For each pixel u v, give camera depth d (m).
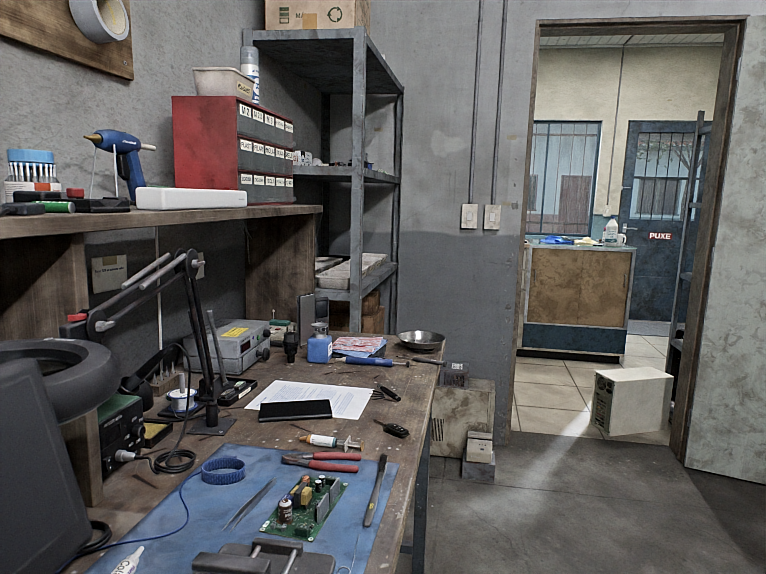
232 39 1.621
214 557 0.482
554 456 2.655
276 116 1.455
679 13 2.280
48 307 0.669
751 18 2.198
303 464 0.829
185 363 1.249
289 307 1.662
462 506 2.200
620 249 4.012
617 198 5.617
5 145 0.868
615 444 2.806
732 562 1.902
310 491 0.729
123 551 0.627
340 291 1.784
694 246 5.577
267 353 1.321
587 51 5.419
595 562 1.881
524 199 2.523
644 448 2.770
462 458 2.587
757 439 2.417
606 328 4.131
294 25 1.683
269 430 0.962
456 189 2.566
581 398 3.451
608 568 1.852
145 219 0.756
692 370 2.570
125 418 0.814
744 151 2.277
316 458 0.850
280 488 0.770
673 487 2.396
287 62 1.940
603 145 5.549
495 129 2.488
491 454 2.371
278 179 1.463
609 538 2.018
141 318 1.253
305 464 0.828
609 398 2.896
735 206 2.321
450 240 2.614
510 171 2.510
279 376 1.248
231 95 1.241
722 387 2.449
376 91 2.428
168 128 1.317
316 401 1.075
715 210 2.422
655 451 2.740
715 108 2.484
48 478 0.305
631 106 5.440
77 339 0.564
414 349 1.479
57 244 0.651
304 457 0.846
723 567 1.875
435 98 2.509
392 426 0.967
